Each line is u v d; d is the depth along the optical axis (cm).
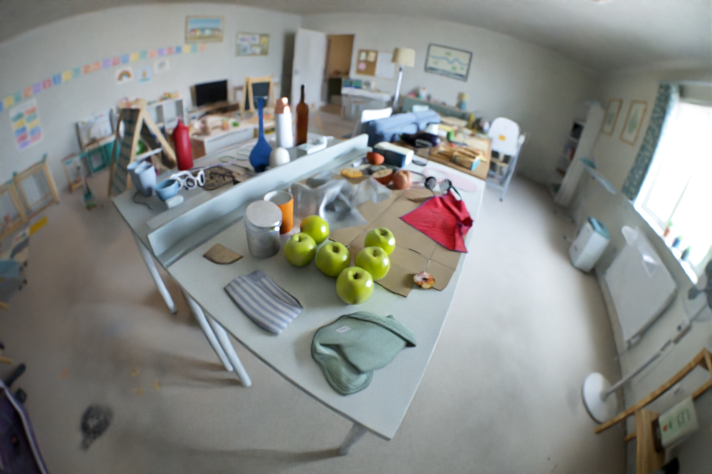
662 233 105.8
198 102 357.0
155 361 96.6
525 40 288.8
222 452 74.0
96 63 177.7
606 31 113.5
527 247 219.4
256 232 55.9
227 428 82.7
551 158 378.2
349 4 343.3
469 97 408.1
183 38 280.4
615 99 197.9
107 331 98.8
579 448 74.5
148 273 138.7
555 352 126.5
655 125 107.3
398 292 57.4
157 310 119.6
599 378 104.8
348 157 122.4
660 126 100.2
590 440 76.2
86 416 59.7
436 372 116.9
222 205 71.1
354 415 35.6
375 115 166.0
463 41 352.9
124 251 149.1
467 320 145.0
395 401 38.0
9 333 59.6
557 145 359.8
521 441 84.9
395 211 85.5
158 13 214.2
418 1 271.5
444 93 428.5
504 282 175.6
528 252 212.7
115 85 225.2
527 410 98.0
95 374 78.0
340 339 44.9
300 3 344.5
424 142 120.4
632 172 148.6
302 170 99.8
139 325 108.9
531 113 360.0
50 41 91.2
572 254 210.3
